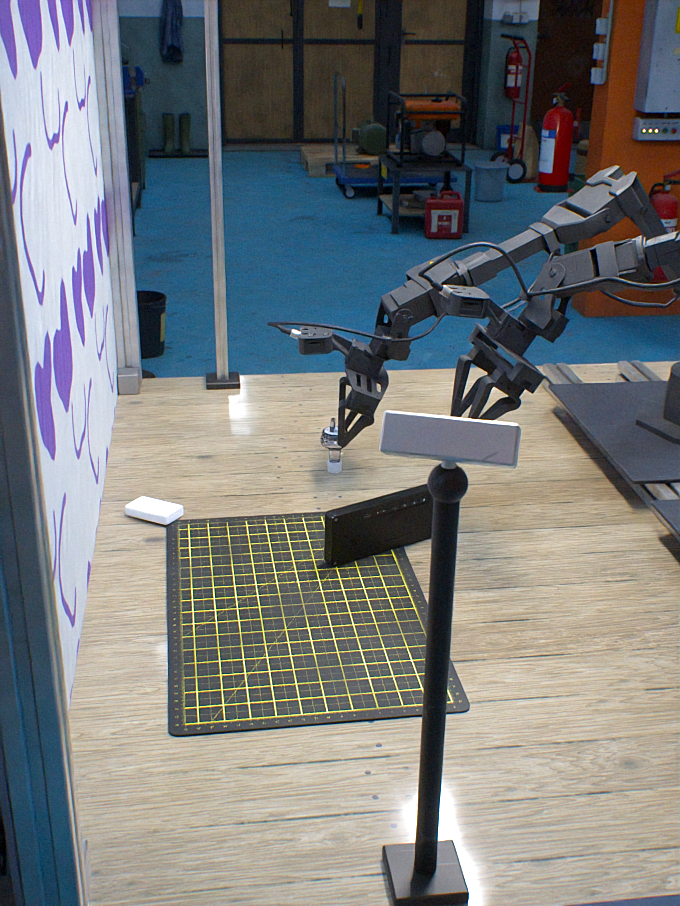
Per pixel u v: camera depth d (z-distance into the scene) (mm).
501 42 10406
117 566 1335
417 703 1087
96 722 1057
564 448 1687
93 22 1668
